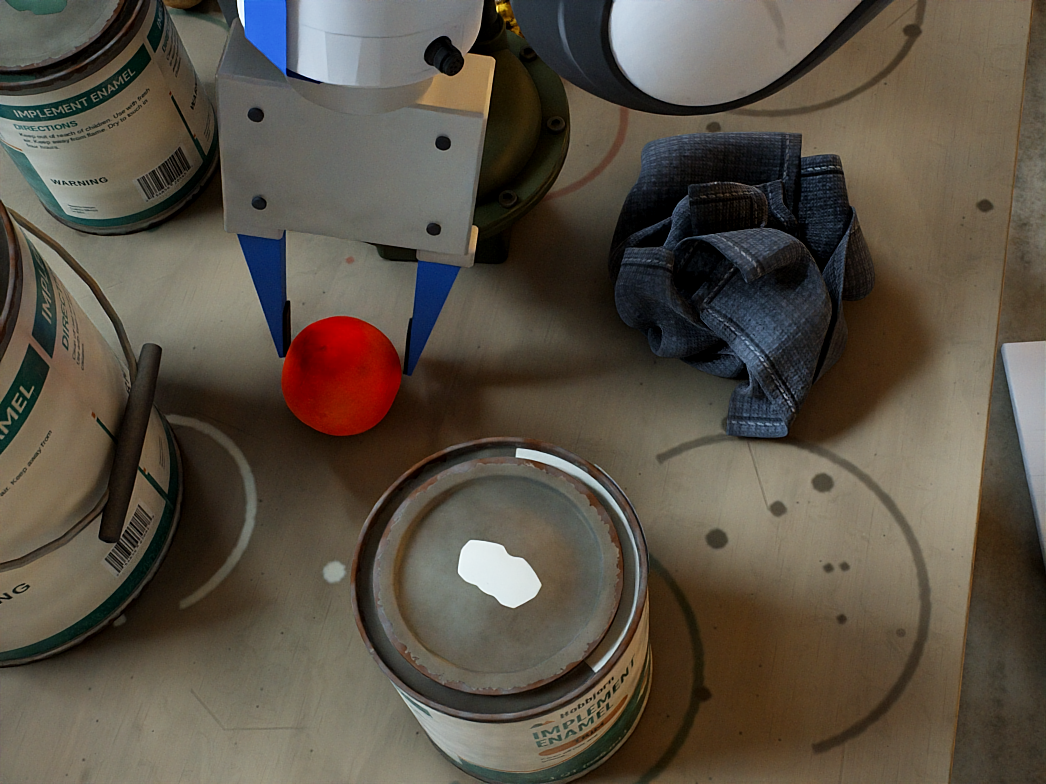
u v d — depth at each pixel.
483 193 0.623
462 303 0.686
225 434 0.667
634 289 0.619
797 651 0.589
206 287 0.707
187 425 0.671
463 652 0.480
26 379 0.498
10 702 0.616
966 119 0.704
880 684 0.579
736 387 0.626
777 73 0.374
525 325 0.677
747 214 0.637
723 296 0.621
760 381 0.607
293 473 0.653
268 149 0.529
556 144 0.636
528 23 0.377
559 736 0.505
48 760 0.602
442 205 0.545
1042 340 1.458
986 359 0.642
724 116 0.721
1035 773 1.261
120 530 0.556
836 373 0.647
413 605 0.490
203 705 0.606
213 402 0.676
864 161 0.699
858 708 0.576
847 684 0.581
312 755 0.591
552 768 0.546
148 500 0.612
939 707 0.573
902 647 0.585
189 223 0.726
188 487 0.656
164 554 0.638
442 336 0.679
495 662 0.477
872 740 0.569
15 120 0.645
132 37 0.634
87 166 0.675
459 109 0.507
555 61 0.384
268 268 0.602
